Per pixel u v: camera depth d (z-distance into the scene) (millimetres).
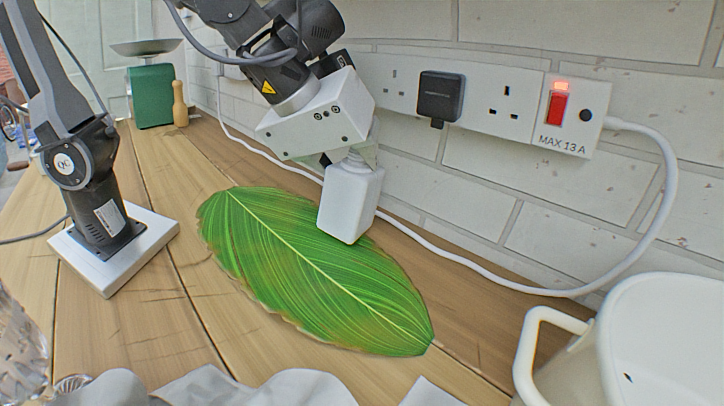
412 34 267
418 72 243
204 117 873
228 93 752
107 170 263
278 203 374
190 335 167
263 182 440
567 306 104
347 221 267
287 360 145
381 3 294
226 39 217
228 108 770
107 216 241
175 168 498
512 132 162
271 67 227
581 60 112
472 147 222
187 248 281
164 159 541
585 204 113
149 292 210
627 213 81
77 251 232
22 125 546
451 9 217
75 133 213
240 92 684
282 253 266
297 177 452
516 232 173
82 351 130
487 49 193
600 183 102
